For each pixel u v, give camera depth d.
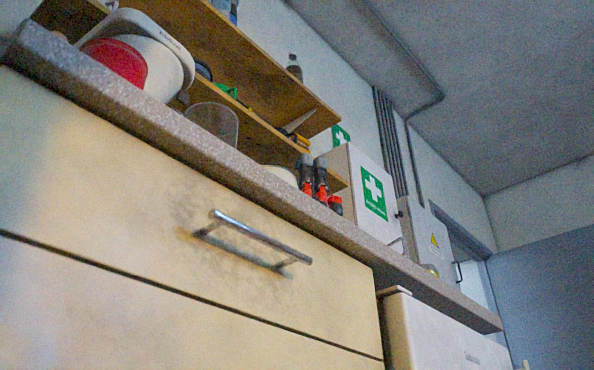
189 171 0.574
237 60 1.529
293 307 0.626
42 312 0.381
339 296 0.721
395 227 1.979
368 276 0.813
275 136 1.387
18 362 0.354
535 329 3.035
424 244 2.149
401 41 2.593
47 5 1.012
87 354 0.396
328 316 0.679
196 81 1.202
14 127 0.423
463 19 2.488
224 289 0.544
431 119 3.122
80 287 0.413
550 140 3.340
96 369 0.397
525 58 2.721
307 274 0.679
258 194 0.639
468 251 3.349
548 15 2.486
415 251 2.075
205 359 0.486
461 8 2.433
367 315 0.762
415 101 2.978
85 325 0.404
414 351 0.753
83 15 1.035
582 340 2.850
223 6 1.484
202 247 0.542
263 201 0.654
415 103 2.993
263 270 0.609
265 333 0.567
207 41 1.464
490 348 1.019
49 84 0.467
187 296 0.510
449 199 3.209
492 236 3.698
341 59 2.661
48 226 0.412
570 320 2.935
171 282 0.490
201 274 0.526
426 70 2.770
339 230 0.737
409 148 2.972
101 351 0.406
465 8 2.434
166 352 0.454
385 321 0.804
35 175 0.421
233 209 0.609
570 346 2.876
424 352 0.776
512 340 3.092
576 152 3.464
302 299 0.648
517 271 3.259
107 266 0.444
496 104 3.023
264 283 0.600
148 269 0.475
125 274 0.460
